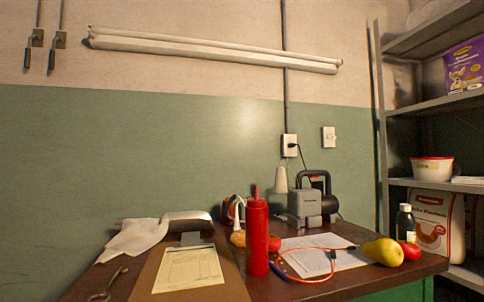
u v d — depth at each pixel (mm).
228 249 555
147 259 495
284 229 719
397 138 1221
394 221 1185
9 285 690
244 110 964
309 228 722
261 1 1018
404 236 505
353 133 1130
